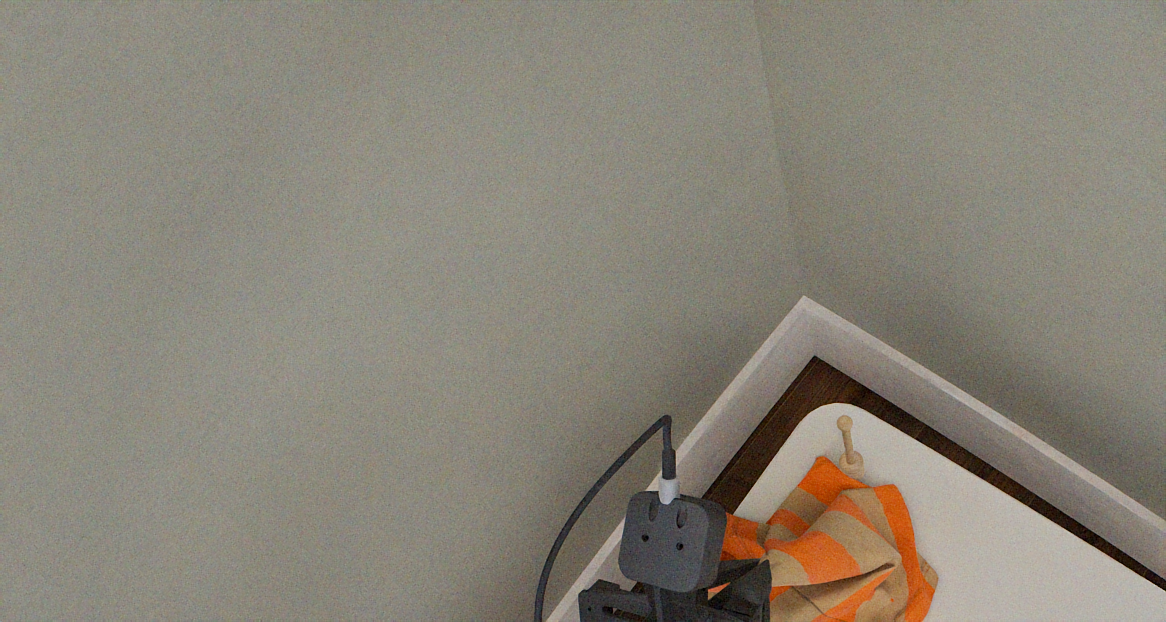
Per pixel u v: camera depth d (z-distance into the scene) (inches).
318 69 18.48
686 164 34.16
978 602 32.36
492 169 25.80
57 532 19.06
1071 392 42.68
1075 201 30.90
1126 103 25.47
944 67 28.62
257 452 24.17
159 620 23.89
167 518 22.31
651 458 47.10
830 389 55.40
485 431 33.68
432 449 31.50
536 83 24.98
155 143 15.97
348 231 22.52
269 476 25.12
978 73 27.98
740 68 32.91
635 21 26.64
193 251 18.55
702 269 40.16
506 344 31.71
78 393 17.72
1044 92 27.07
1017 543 32.77
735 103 34.17
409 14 19.64
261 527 25.94
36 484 17.82
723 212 38.64
